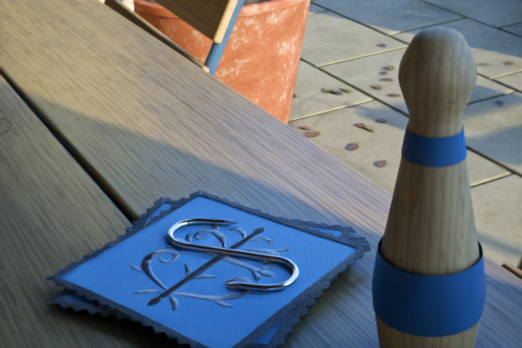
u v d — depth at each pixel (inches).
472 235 21.09
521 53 134.85
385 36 144.73
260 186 33.11
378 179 100.51
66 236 30.47
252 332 24.37
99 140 37.39
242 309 25.42
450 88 19.26
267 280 26.67
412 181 20.52
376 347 24.44
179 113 39.59
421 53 19.31
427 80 19.26
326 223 30.50
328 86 126.32
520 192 96.36
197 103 40.53
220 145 36.44
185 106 40.28
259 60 101.31
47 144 37.26
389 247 21.42
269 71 102.97
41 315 26.44
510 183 98.27
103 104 40.91
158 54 46.73
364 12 156.62
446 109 19.62
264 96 104.56
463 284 21.04
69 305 26.24
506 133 109.81
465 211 20.76
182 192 32.95
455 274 20.85
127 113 39.85
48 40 49.61
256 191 32.77
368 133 111.58
